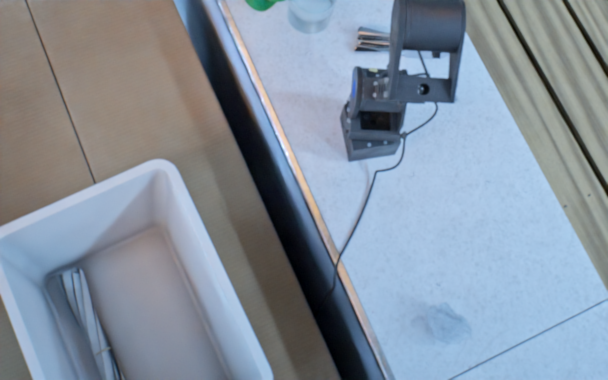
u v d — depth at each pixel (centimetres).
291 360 168.2
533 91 215.4
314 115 172.6
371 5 184.0
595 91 217.7
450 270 164.0
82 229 159.4
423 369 156.3
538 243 168.3
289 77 175.1
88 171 177.5
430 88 123.5
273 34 178.4
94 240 165.7
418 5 120.3
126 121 182.6
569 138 211.7
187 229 155.9
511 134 176.6
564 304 164.3
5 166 175.7
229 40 189.0
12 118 179.7
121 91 185.0
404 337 158.1
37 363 139.5
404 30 119.5
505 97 213.8
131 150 180.3
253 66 174.8
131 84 185.9
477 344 159.3
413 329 158.9
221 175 180.7
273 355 168.1
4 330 163.6
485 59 217.2
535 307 163.4
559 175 207.6
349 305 168.4
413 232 166.0
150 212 168.3
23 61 184.8
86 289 165.2
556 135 211.5
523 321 162.0
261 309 171.2
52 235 155.3
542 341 161.1
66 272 165.2
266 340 169.0
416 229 166.3
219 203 178.4
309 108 173.1
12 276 148.3
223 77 211.0
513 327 161.4
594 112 215.3
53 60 185.7
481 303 162.3
